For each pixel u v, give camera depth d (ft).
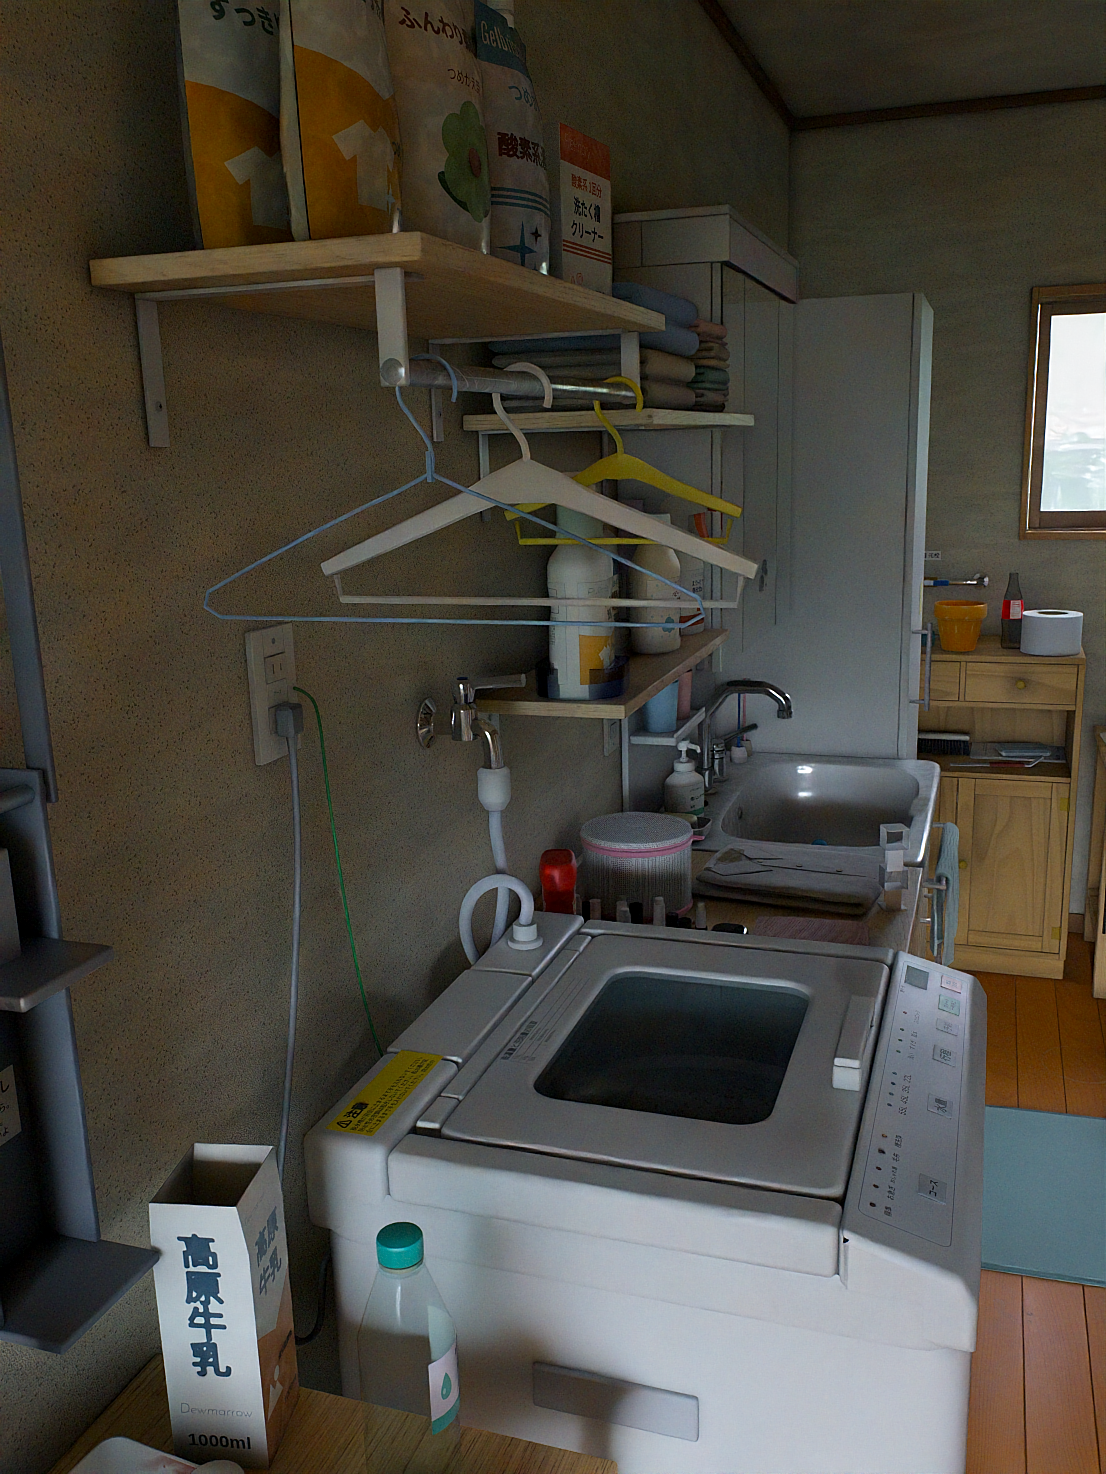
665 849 6.255
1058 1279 7.627
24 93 2.754
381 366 2.855
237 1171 3.103
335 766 4.216
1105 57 10.290
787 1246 3.123
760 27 9.283
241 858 3.707
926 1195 3.278
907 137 11.742
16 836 2.715
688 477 6.997
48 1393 3.028
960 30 9.488
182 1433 3.016
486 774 4.784
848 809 9.305
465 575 5.173
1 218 2.709
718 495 6.967
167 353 3.267
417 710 4.800
